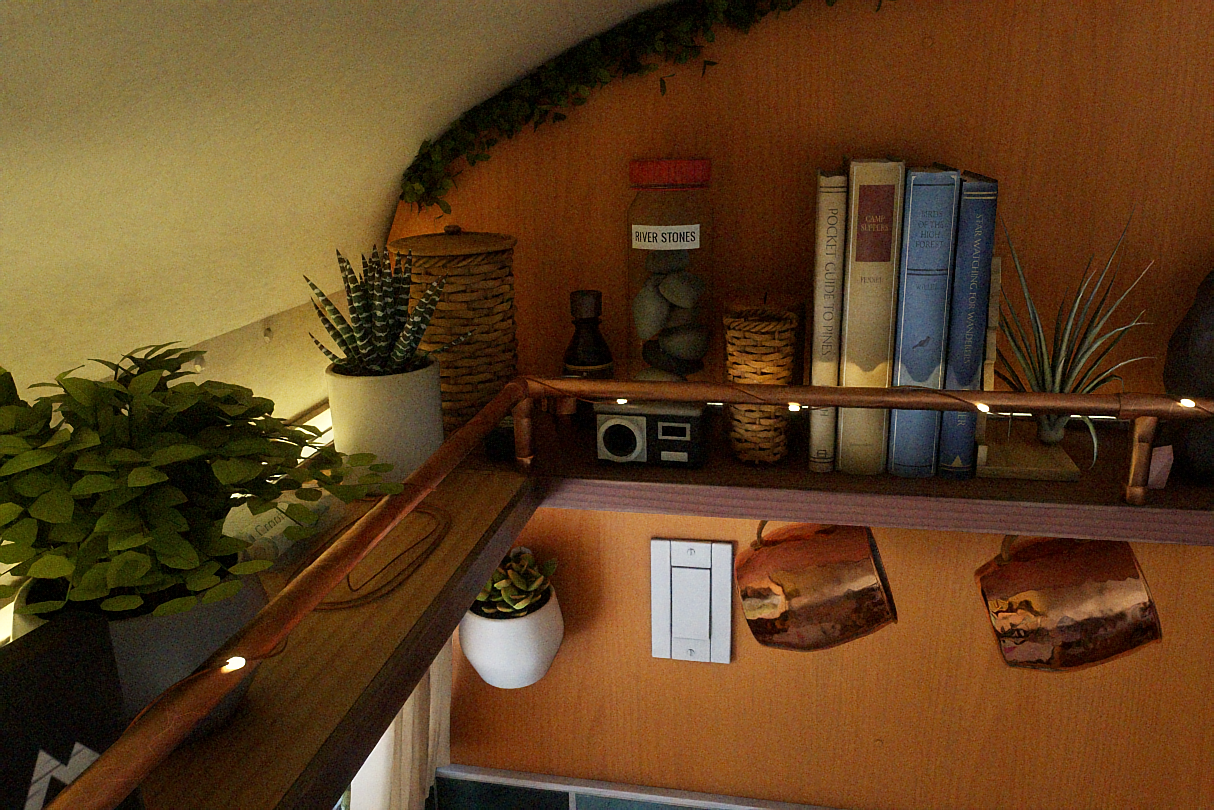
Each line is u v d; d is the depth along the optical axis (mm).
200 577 289
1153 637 602
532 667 769
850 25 656
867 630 640
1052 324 686
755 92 681
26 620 324
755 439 616
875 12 636
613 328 754
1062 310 638
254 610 359
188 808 321
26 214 366
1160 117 635
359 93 497
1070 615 599
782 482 596
